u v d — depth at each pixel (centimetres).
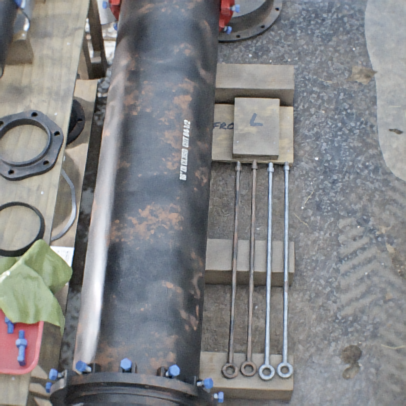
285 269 339.3
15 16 299.5
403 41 416.6
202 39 352.9
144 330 283.2
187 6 355.6
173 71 337.0
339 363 336.0
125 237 300.8
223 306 349.0
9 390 250.2
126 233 301.5
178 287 295.7
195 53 346.5
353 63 410.0
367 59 411.2
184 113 329.7
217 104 392.0
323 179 378.0
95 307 292.4
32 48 314.6
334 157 383.6
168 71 336.4
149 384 268.2
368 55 412.4
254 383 318.3
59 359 311.8
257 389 317.8
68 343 342.0
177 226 305.9
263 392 320.7
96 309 291.6
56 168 288.3
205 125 336.8
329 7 428.2
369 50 413.8
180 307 293.0
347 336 341.6
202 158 328.6
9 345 256.8
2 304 256.7
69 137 357.8
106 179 319.6
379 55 412.2
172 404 275.8
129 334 282.2
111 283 293.4
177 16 351.1
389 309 346.9
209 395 282.7
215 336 342.7
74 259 360.5
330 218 368.3
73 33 317.8
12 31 297.0
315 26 421.9
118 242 300.7
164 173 313.7
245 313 347.3
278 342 340.9
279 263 342.7
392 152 384.3
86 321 293.0
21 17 319.5
